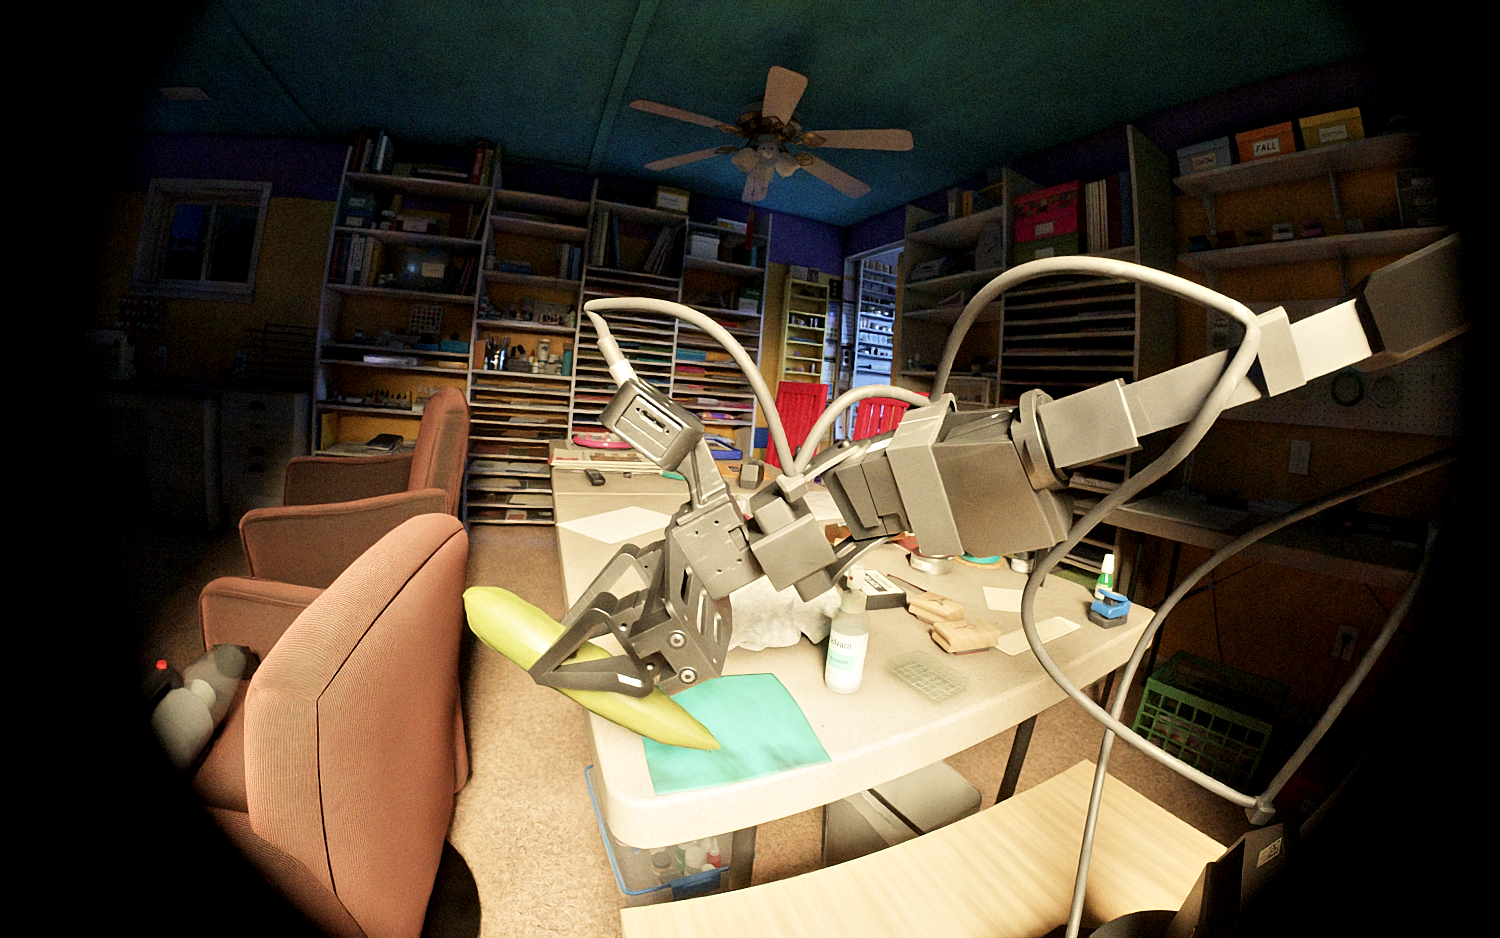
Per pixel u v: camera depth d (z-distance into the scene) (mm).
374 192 2286
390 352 2607
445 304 2741
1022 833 318
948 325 2844
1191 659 1261
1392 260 919
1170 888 223
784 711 400
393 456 1617
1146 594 1652
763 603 533
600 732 343
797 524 235
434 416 1338
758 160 2077
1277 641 1159
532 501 2783
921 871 289
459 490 1342
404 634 447
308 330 2373
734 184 3207
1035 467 192
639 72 1941
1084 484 1662
